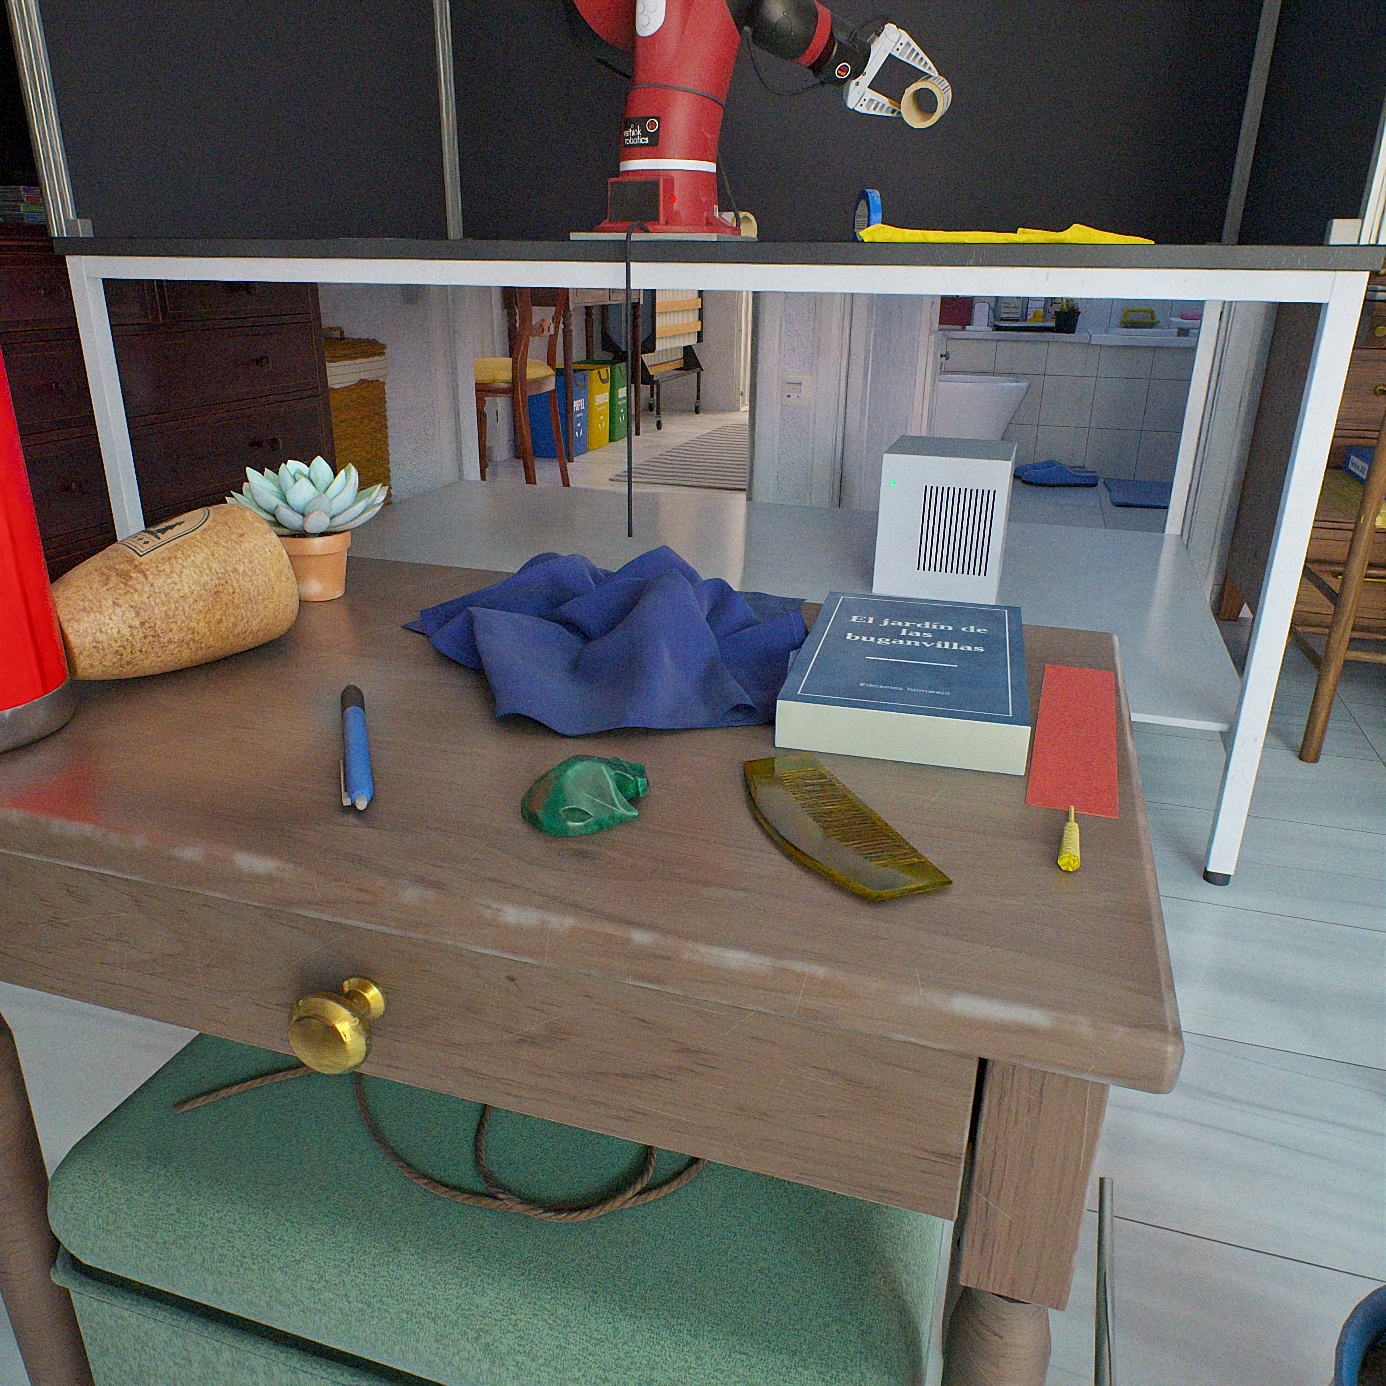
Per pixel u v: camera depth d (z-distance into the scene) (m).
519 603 0.643
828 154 2.532
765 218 2.624
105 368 1.829
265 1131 0.583
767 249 1.412
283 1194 0.544
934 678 0.516
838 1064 0.372
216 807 0.438
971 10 2.346
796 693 0.496
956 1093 0.361
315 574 0.692
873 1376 0.462
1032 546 2.412
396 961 0.419
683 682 0.549
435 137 2.748
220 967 0.451
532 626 0.613
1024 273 1.337
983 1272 0.381
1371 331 1.817
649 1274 0.503
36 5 1.645
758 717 0.528
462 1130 0.585
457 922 0.378
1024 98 2.371
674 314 5.693
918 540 1.992
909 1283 0.509
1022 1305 0.382
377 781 0.461
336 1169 0.559
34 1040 1.197
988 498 1.927
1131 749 0.503
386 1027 0.433
